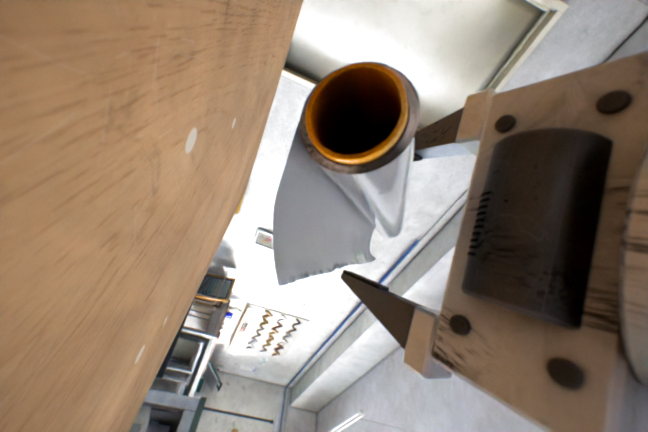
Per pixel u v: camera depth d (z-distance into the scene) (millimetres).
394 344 3649
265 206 2775
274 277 3448
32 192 53
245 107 234
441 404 2786
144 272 132
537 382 71
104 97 62
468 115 122
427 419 2885
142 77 74
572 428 64
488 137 102
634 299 55
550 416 67
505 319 80
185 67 96
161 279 168
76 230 70
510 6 1798
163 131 97
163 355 291
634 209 56
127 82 68
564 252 69
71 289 78
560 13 1725
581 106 81
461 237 98
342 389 4612
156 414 1017
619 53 1788
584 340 66
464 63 2000
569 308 67
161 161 105
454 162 2360
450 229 2661
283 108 2171
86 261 80
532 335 74
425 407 2957
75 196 65
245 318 3997
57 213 61
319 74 2098
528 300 69
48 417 93
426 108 2201
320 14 1876
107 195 78
